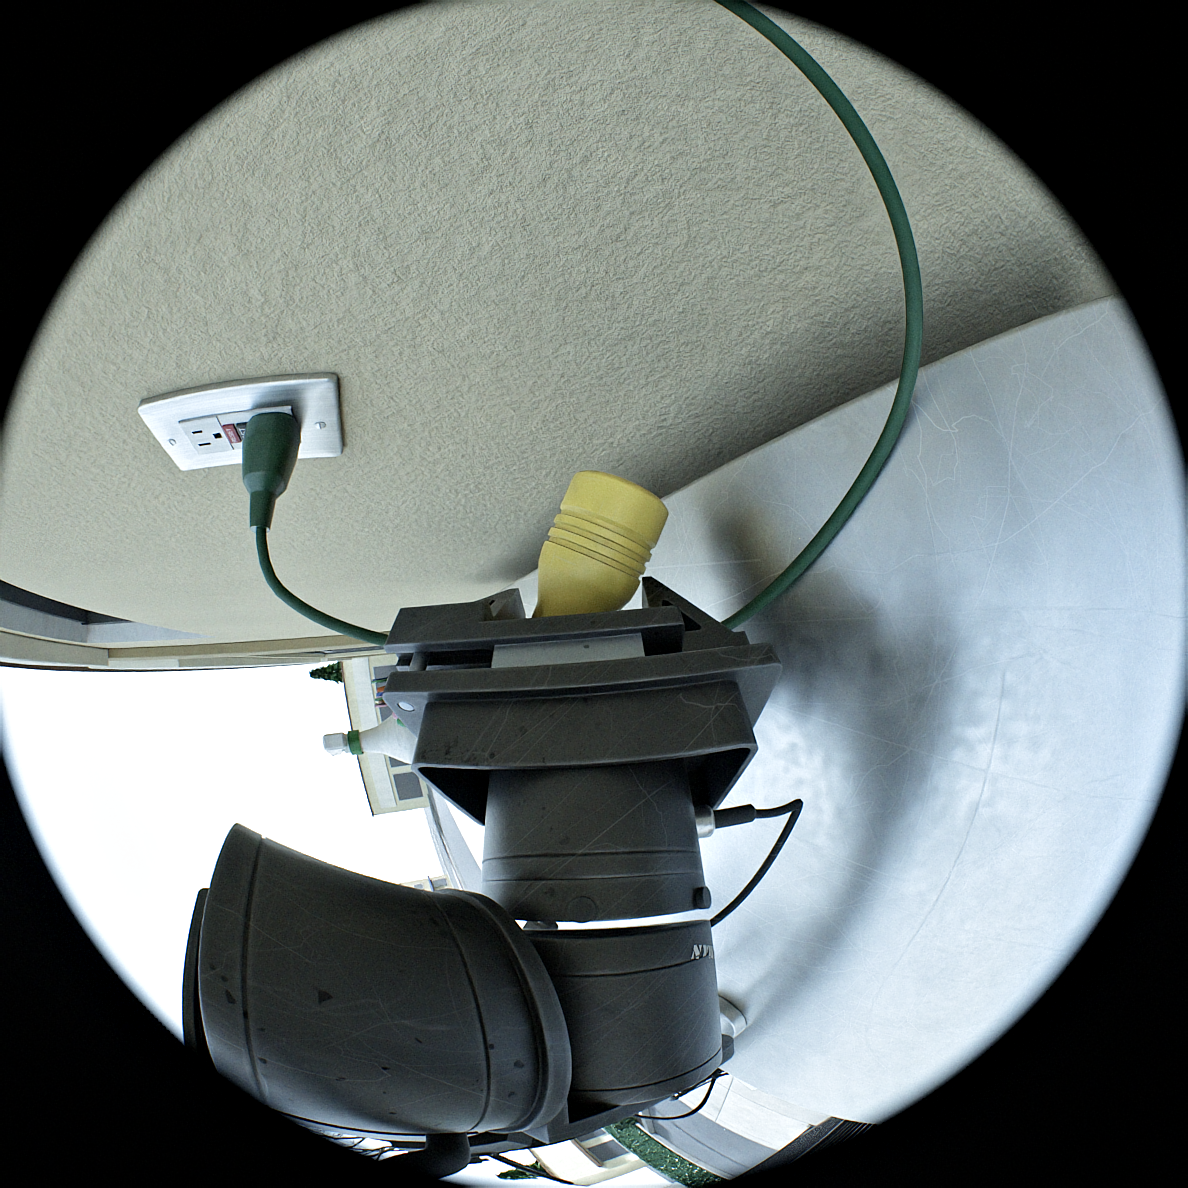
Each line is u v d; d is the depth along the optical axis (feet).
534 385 0.539
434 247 0.250
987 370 0.175
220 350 0.240
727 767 0.311
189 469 0.397
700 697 0.277
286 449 0.407
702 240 0.278
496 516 1.134
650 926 0.244
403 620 0.355
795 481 0.423
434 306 0.335
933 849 0.231
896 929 0.228
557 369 0.507
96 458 0.195
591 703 0.284
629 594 0.492
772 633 0.472
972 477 0.225
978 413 0.201
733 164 0.168
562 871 0.195
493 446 0.712
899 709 0.311
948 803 0.233
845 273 0.287
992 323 0.247
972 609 0.239
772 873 0.439
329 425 0.475
